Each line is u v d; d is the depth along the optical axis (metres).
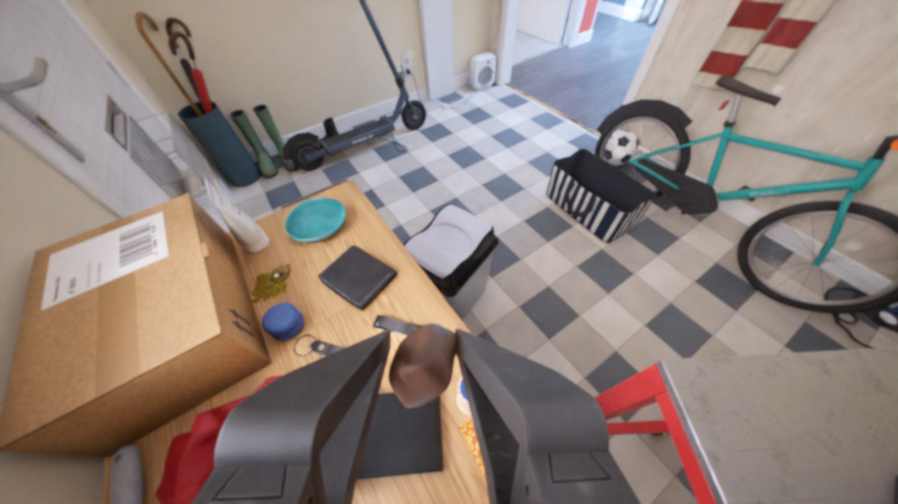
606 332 1.326
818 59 1.194
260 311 0.504
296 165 1.991
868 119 1.163
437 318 0.485
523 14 3.361
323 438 0.067
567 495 0.058
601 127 1.731
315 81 2.055
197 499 0.054
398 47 2.214
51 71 0.777
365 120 2.432
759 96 1.155
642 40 3.234
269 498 0.055
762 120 1.416
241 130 1.910
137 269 0.415
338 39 1.969
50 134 0.637
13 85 0.574
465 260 1.015
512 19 2.351
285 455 0.061
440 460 0.360
